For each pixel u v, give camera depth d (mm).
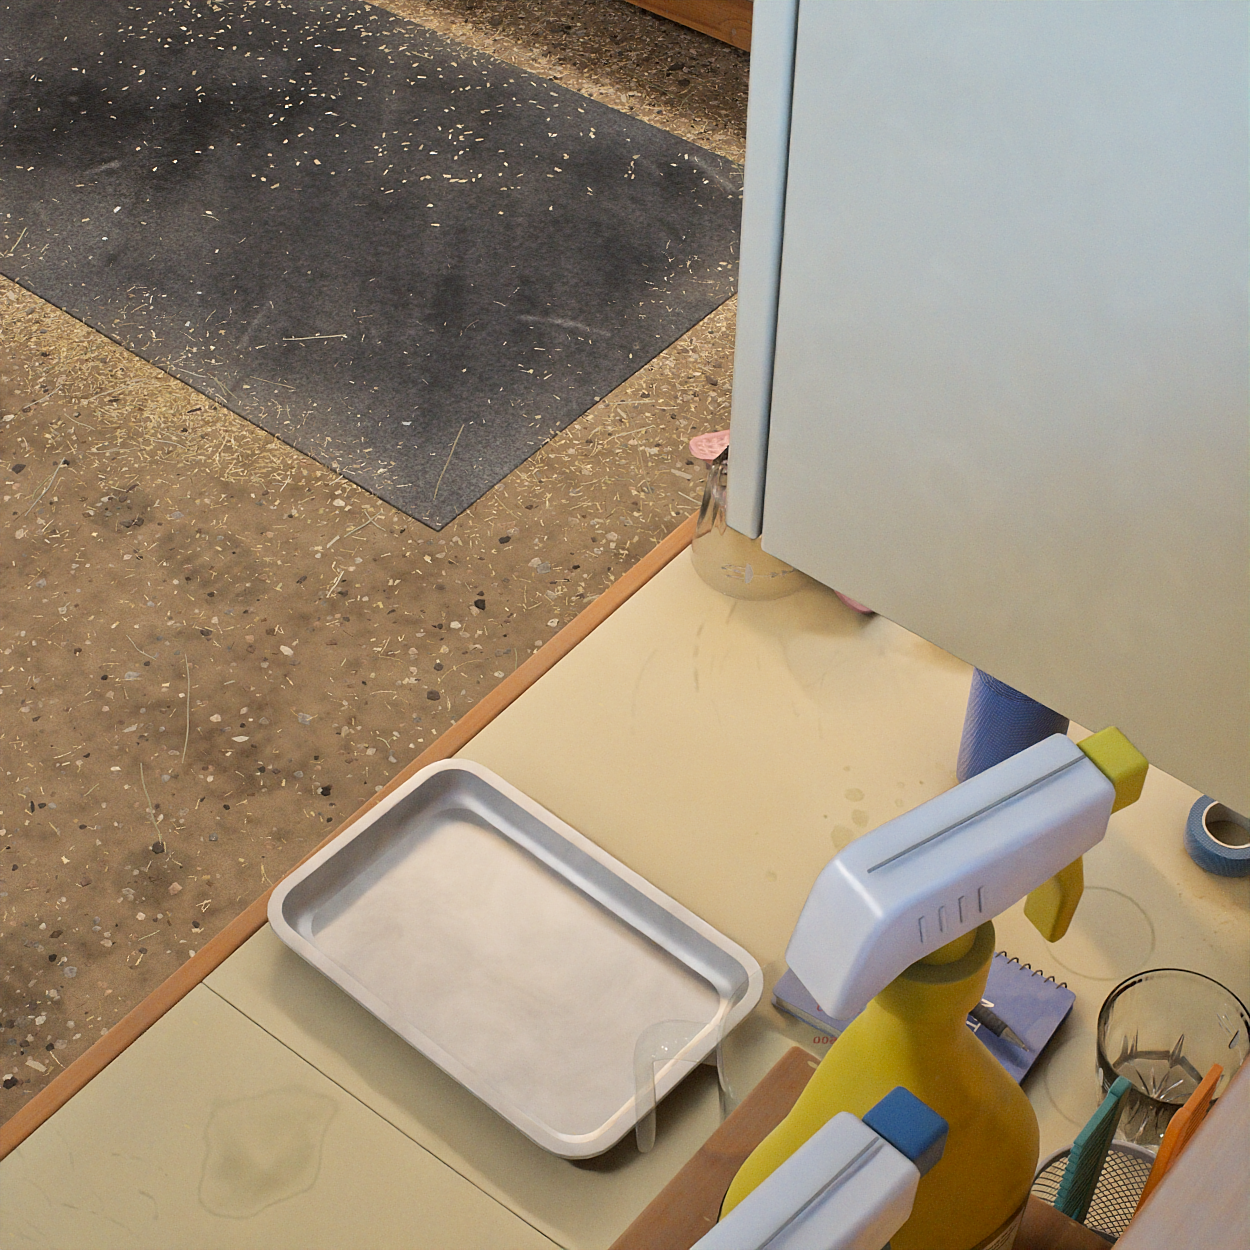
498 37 3606
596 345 3048
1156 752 787
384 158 3355
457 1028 1277
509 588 2728
